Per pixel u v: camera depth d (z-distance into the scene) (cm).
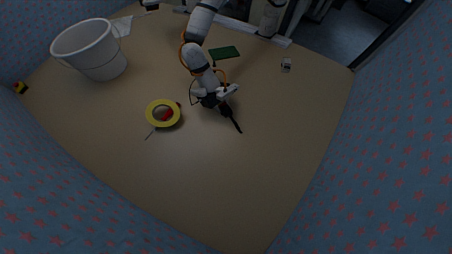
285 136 71.5
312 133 72.8
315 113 77.0
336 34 236.2
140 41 90.9
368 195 32.8
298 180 64.2
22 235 14.2
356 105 68.1
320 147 70.3
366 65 80.3
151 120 64.0
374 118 49.8
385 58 62.0
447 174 17.5
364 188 35.6
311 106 78.4
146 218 51.0
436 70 29.6
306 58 91.6
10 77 67.0
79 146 64.2
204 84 59.4
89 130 67.4
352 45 228.1
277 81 83.1
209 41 92.6
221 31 97.0
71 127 67.3
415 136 29.4
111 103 73.4
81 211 32.8
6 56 57.8
